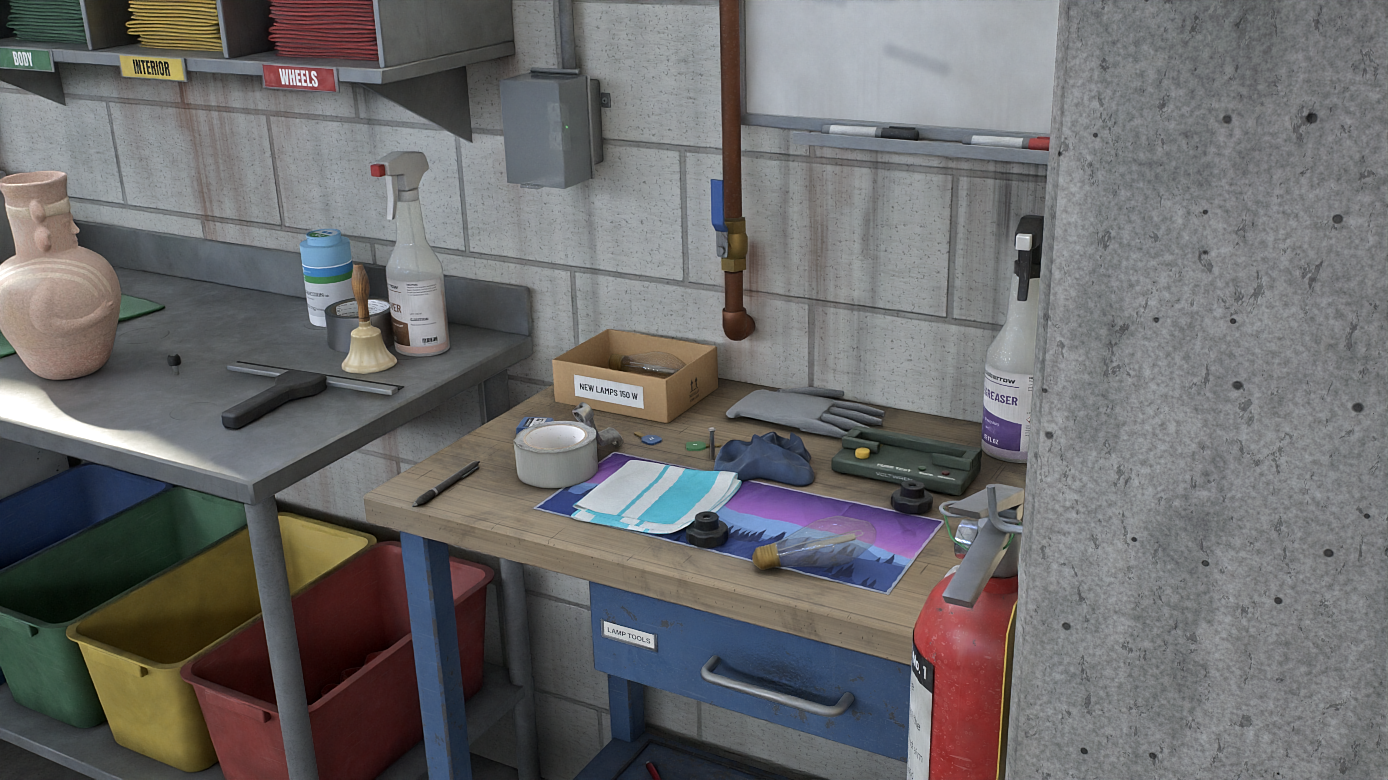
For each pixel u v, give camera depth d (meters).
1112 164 0.669
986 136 1.671
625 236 2.042
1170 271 0.673
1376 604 0.678
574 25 1.962
